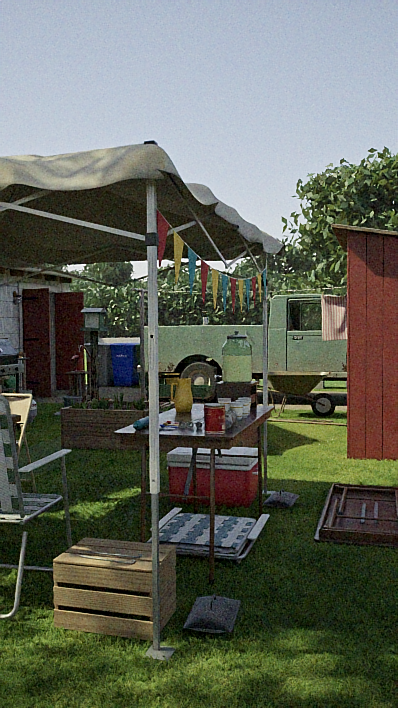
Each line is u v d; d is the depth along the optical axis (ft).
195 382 34.913
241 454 14.531
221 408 9.969
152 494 7.940
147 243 7.775
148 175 7.518
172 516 12.764
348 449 19.623
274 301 33.443
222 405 9.979
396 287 19.005
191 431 10.238
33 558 11.213
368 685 7.149
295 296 33.252
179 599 9.546
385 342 19.164
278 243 15.236
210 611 8.562
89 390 31.222
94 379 24.680
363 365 19.376
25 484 16.762
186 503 14.749
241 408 11.404
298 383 28.381
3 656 7.887
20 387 35.203
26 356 38.717
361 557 11.131
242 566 10.847
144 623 8.287
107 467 18.706
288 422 26.504
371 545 11.757
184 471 14.702
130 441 10.287
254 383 12.844
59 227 15.002
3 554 11.492
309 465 18.781
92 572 8.466
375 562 10.891
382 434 20.375
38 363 38.326
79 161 8.785
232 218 10.795
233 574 10.496
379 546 11.717
